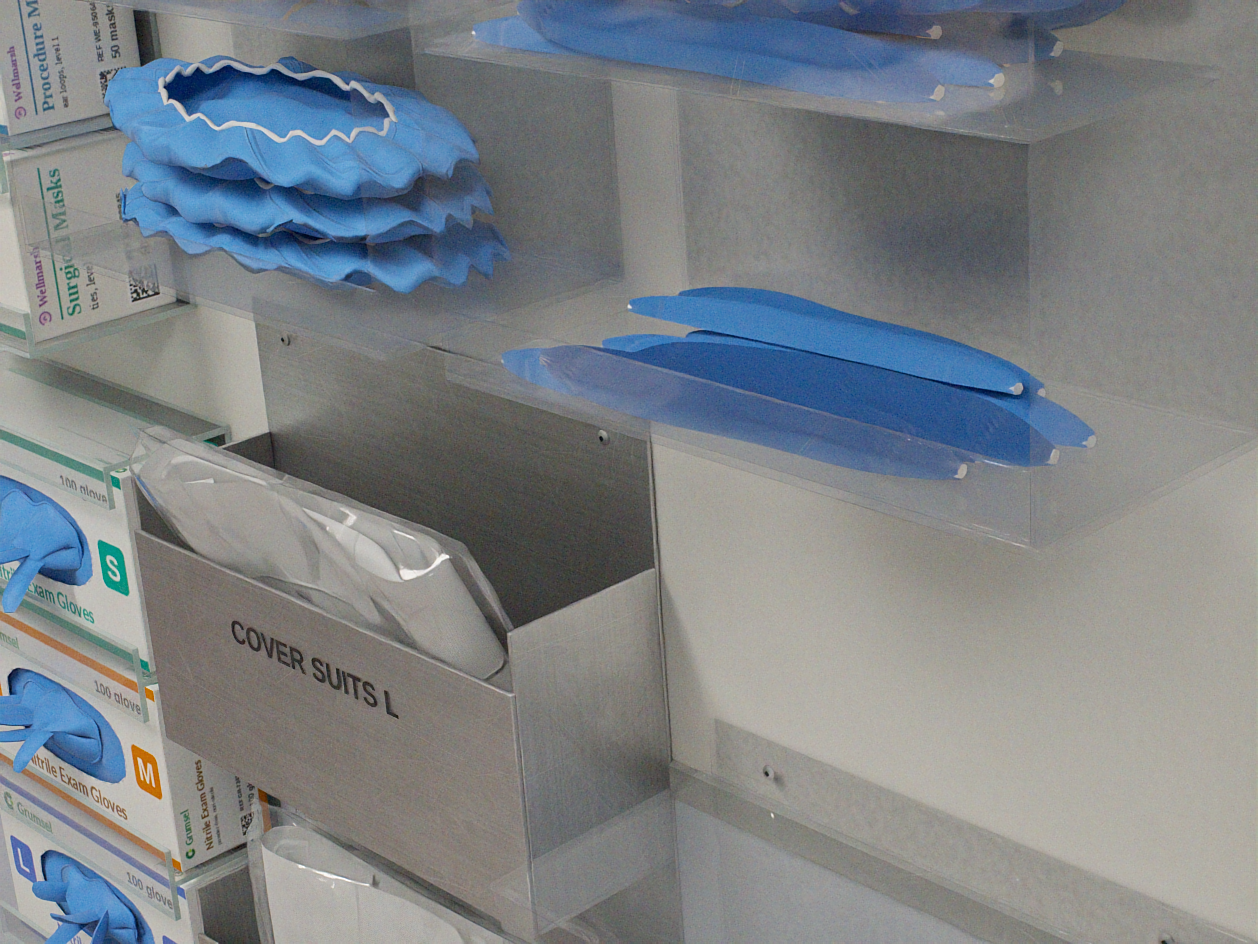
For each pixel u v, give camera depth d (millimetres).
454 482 1204
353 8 1151
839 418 819
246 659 1226
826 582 1023
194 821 1414
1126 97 830
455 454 1196
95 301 1311
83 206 1292
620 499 1107
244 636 1220
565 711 1082
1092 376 879
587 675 1087
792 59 761
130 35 1292
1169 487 868
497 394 1154
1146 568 888
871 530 992
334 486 1290
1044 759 958
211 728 1279
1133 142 834
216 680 1258
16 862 1603
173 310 1368
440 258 1028
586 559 1141
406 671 1113
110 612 1381
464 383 1171
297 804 1233
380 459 1248
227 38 1241
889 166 923
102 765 1460
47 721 1467
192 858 1419
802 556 1029
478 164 1007
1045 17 811
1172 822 917
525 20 858
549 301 1106
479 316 1151
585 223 1070
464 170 1050
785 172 966
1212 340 834
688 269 1028
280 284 1275
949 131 895
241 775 1269
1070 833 959
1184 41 805
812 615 1036
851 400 840
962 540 955
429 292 1175
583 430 1112
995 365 853
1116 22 824
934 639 984
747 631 1072
